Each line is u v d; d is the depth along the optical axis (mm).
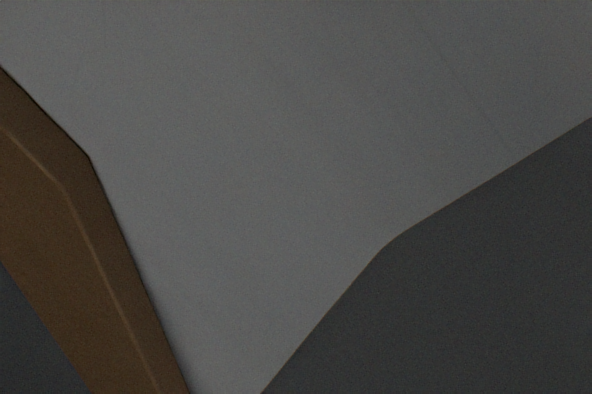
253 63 182
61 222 268
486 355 68
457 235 82
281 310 254
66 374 150
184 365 338
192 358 327
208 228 246
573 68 135
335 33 161
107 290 284
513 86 145
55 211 265
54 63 233
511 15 135
